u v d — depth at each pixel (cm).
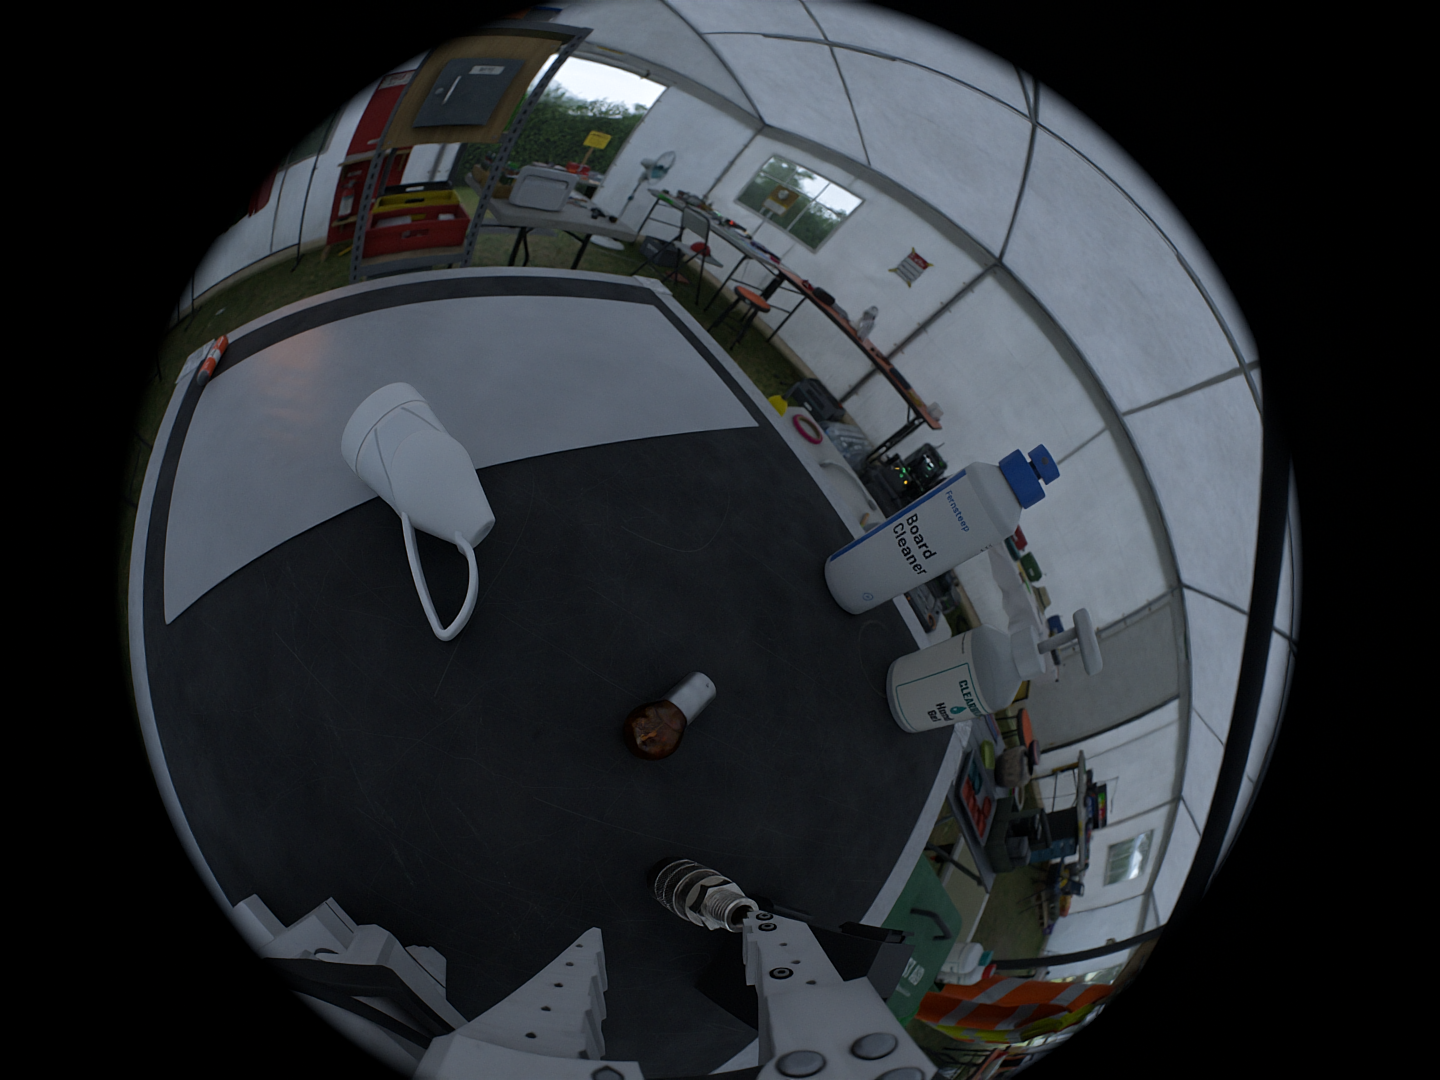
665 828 12.6
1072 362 147.1
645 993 7.9
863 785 18.8
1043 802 244.7
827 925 13.1
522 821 10.1
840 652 22.7
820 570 25.2
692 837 12.9
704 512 21.7
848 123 118.1
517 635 13.2
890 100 64.7
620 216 241.1
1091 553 184.2
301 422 9.7
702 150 206.6
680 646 17.0
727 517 22.5
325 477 10.2
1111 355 107.6
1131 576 157.6
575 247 233.3
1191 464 71.9
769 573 22.3
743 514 23.4
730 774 15.2
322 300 11.5
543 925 8.2
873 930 7.7
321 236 72.5
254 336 6.8
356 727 8.1
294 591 8.1
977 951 24.8
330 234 75.2
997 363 193.5
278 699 6.3
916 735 23.5
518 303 21.6
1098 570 181.8
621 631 15.7
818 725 19.1
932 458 221.3
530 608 14.0
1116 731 176.2
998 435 216.3
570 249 226.9
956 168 95.5
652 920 10.2
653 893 10.5
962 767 68.6
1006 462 15.1
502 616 13.2
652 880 10.8
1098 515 172.0
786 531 25.1
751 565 21.8
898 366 251.1
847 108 98.1
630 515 18.7
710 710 16.2
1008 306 164.3
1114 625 175.7
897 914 26.1
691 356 29.8
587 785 12.0
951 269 180.2
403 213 54.8
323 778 6.4
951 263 177.4
